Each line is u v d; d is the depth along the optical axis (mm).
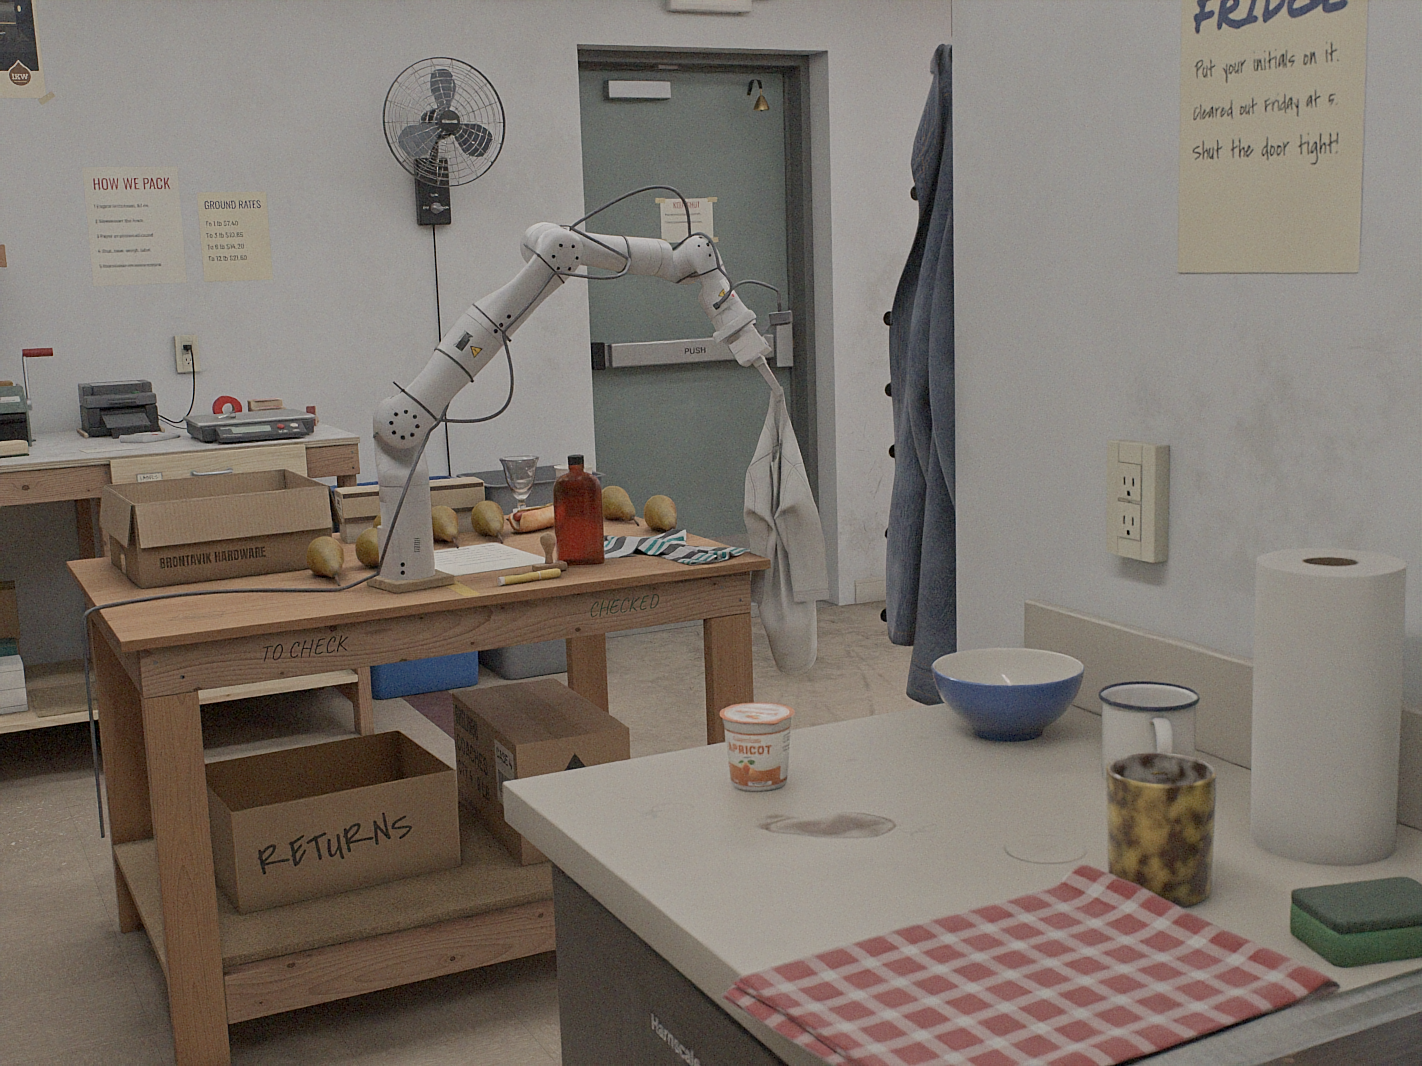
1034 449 1791
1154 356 1607
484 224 5651
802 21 6084
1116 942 1150
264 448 4617
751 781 1507
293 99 5312
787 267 6480
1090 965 1116
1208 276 1531
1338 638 1260
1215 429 1544
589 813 1466
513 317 3014
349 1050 2982
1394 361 1353
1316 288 1418
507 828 3368
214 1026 2883
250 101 5254
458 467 5729
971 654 1721
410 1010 3132
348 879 3196
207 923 2852
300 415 4793
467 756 3597
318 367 5466
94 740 2968
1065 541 1760
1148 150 1584
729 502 6513
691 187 6255
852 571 6511
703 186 6276
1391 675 1275
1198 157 1525
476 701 3583
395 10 5418
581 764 3319
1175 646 1597
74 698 4719
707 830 1414
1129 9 1587
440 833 3279
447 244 5603
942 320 1905
